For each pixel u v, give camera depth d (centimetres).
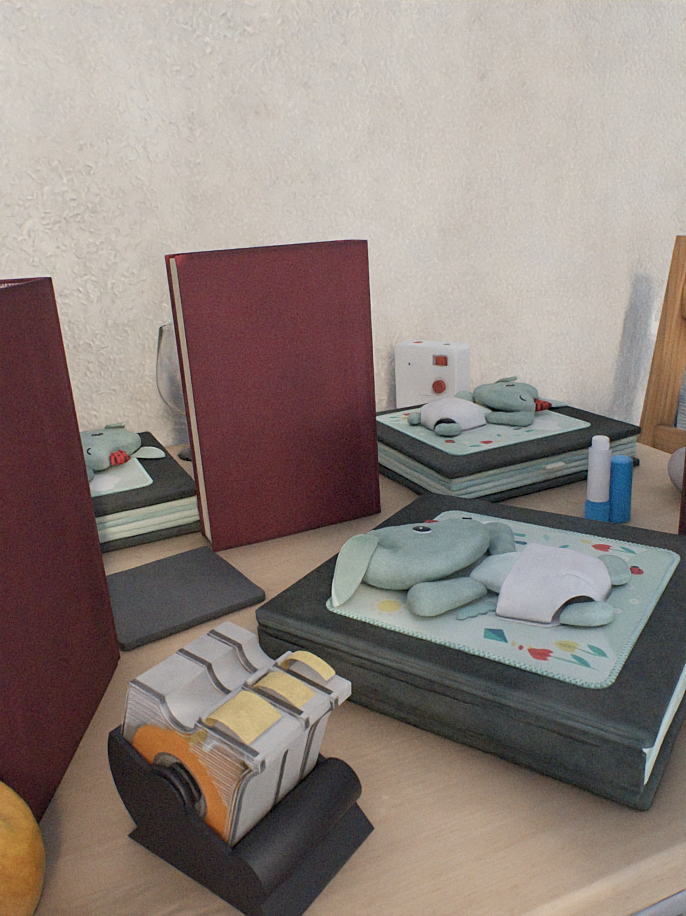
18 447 32.5
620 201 102.6
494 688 33.5
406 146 89.2
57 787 34.5
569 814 31.2
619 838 29.9
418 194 91.4
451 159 91.8
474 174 93.5
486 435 68.9
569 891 27.8
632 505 61.5
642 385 113.1
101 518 58.2
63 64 74.0
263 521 58.7
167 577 53.0
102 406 84.4
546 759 32.7
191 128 79.9
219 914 27.8
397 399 92.9
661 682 33.1
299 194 86.1
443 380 87.9
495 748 34.3
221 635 31.3
